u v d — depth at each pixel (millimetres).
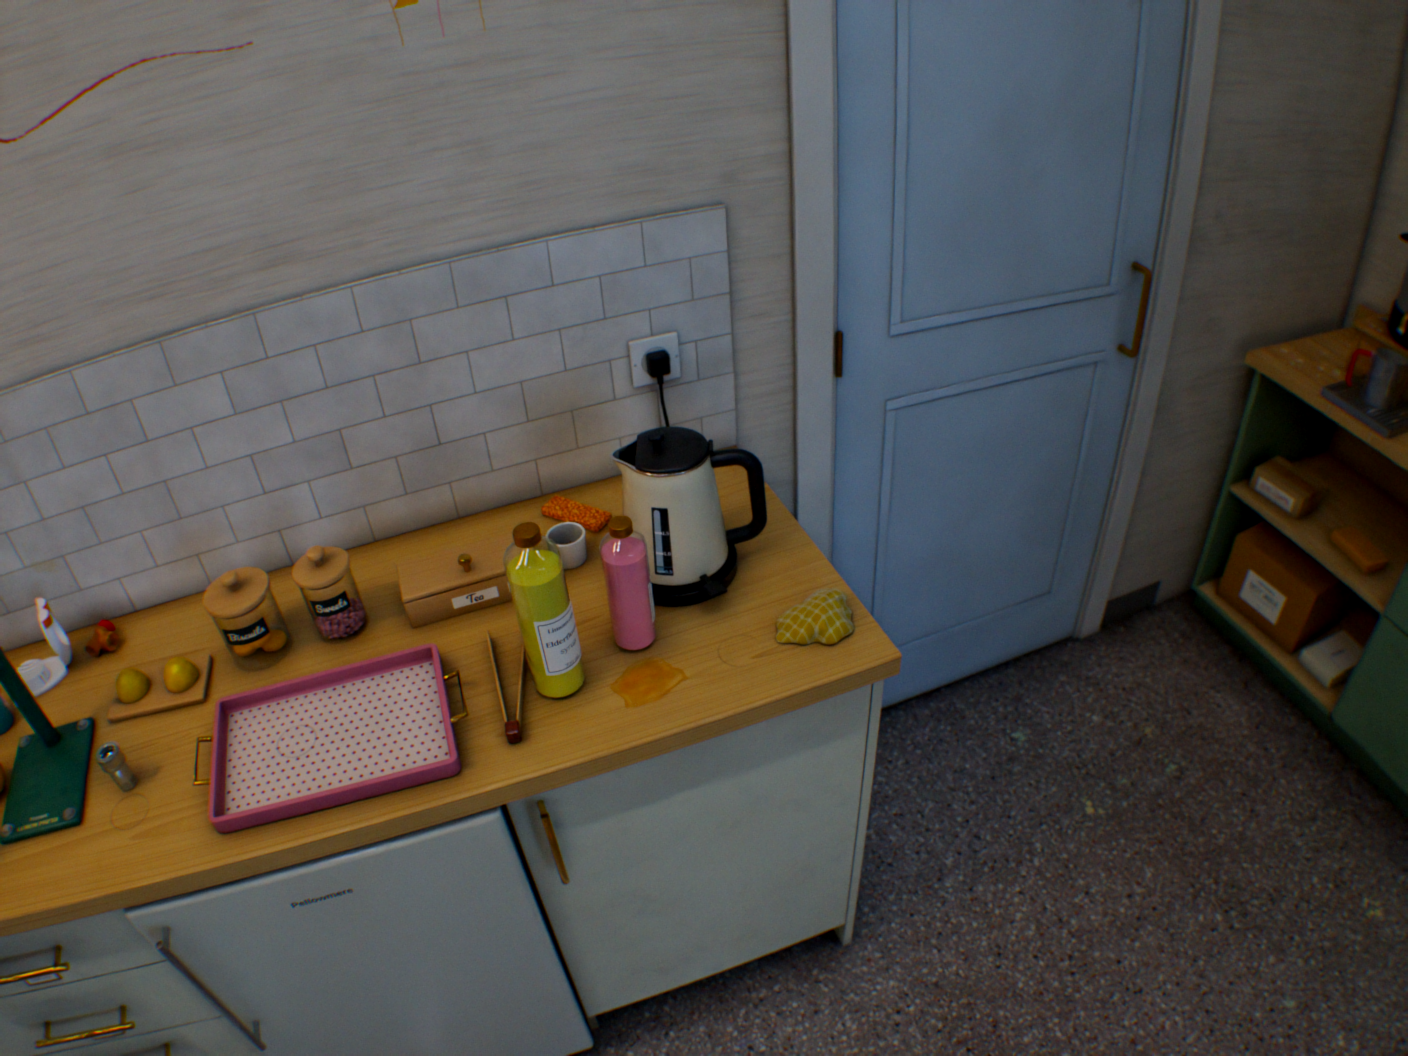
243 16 1002
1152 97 1568
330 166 1168
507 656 1304
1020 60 1437
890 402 1780
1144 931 1795
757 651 1284
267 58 1047
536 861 1305
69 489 1263
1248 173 1760
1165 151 1655
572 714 1212
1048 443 2019
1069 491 2144
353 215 1222
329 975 1240
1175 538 2438
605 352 1494
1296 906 1776
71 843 1052
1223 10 1490
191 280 1179
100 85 974
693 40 1244
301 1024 1295
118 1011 1192
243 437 1340
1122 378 1988
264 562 1477
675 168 1357
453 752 1131
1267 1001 1614
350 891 1145
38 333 1121
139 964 1145
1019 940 1822
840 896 1707
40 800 1094
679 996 1789
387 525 1529
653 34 1219
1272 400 2129
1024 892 1913
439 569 1372
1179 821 2005
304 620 1389
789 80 1327
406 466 1480
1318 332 2173
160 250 1136
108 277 1124
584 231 1359
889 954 1830
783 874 1575
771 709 1224
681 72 1268
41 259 1067
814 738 1366
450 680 1273
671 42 1235
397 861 1141
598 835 1319
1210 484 2359
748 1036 1710
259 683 1283
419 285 1314
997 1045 1642
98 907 1001
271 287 1234
